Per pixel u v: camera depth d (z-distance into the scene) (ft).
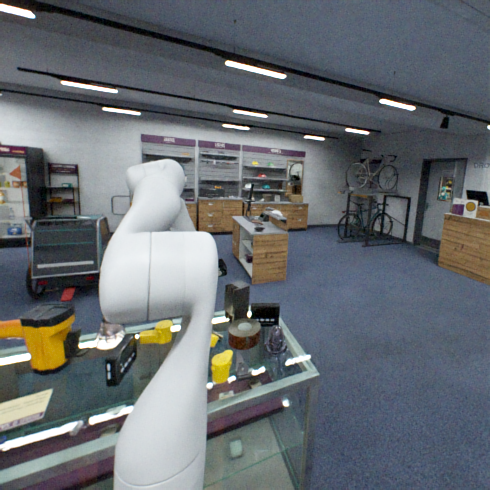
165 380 0.903
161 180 1.431
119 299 0.744
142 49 7.539
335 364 7.291
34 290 9.411
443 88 11.244
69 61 10.979
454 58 8.469
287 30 7.454
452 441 5.338
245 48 8.738
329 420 5.618
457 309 10.933
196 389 0.896
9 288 10.233
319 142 24.589
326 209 26.107
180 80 12.496
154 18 7.289
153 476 0.822
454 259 15.463
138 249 0.800
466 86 10.837
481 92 11.425
